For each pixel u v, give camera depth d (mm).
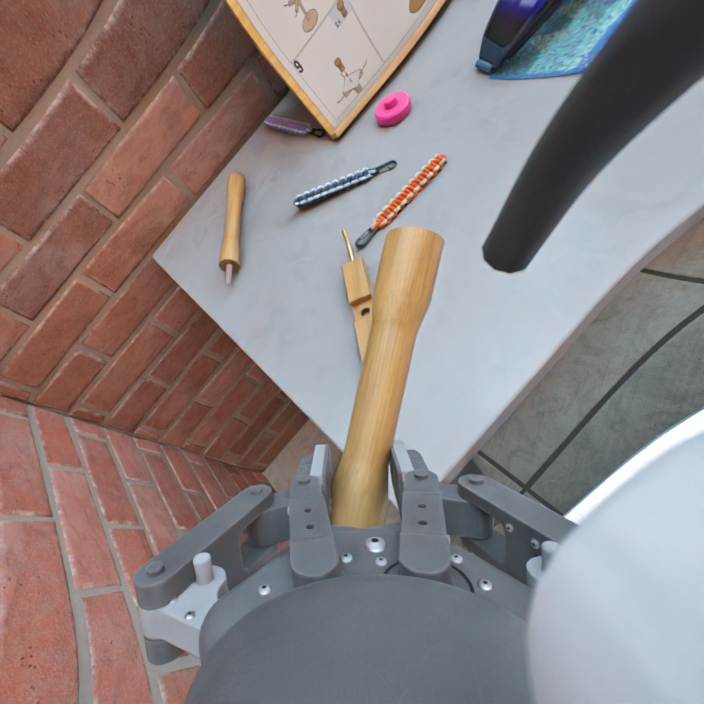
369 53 528
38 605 434
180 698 460
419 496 125
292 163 580
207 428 1029
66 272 636
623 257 308
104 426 850
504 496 129
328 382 397
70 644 425
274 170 596
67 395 749
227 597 99
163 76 578
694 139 323
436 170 429
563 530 109
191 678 487
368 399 180
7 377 668
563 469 905
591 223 330
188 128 630
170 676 471
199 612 103
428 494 126
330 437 371
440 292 374
